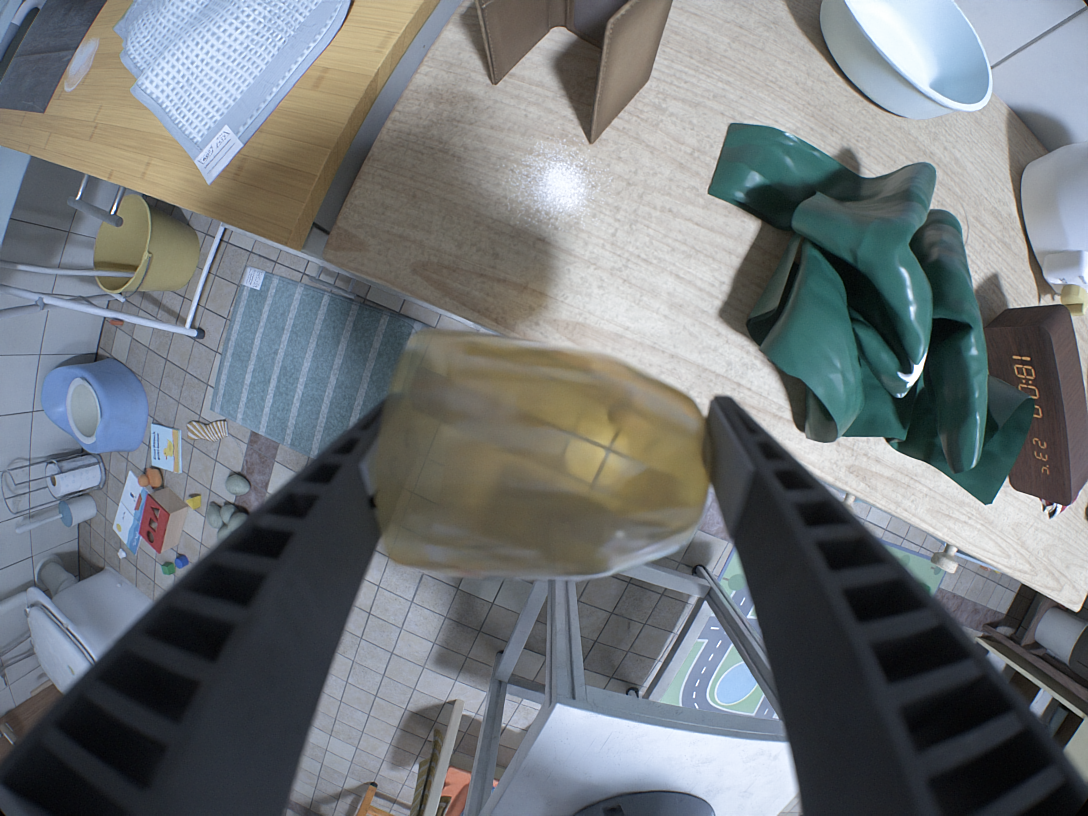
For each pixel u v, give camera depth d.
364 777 1.234
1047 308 0.186
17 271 0.695
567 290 0.251
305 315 1.091
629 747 0.451
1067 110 0.169
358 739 1.215
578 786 0.459
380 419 0.089
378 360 1.096
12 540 0.842
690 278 0.248
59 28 0.221
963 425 0.166
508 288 0.251
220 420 1.121
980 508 0.254
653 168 0.243
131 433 1.084
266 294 1.089
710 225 0.245
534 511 1.124
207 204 0.241
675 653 1.006
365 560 0.077
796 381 0.251
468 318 0.256
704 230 0.245
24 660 0.857
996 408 0.175
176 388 1.126
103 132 0.236
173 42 0.206
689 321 0.250
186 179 0.240
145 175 0.240
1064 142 0.199
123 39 0.225
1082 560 0.255
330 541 0.065
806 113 0.235
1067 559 0.256
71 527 1.151
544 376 1.095
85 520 1.189
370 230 0.250
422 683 1.181
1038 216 0.208
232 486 1.085
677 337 0.251
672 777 0.455
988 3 0.150
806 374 0.189
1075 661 0.707
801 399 0.252
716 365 0.252
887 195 0.183
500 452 1.113
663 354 0.252
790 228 0.238
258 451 1.134
